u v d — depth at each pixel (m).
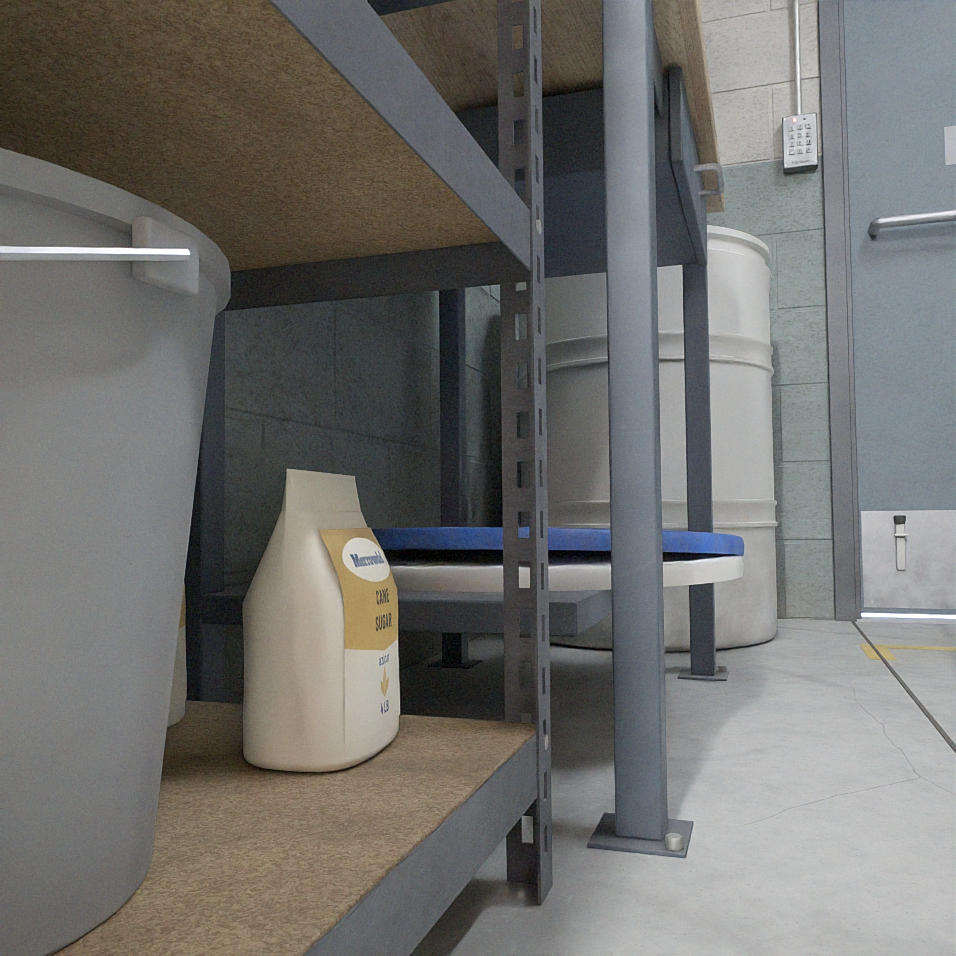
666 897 0.627
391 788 0.499
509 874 0.657
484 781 0.517
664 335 1.750
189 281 0.326
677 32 0.982
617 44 0.760
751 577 1.791
